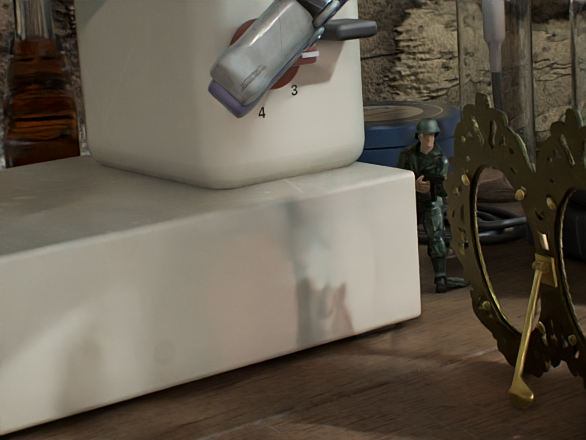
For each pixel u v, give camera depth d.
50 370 0.615
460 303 0.771
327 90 0.721
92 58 0.756
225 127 0.690
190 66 0.689
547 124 1.386
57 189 0.725
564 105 1.392
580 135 0.573
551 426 0.595
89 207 0.679
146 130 0.727
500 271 0.828
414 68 1.275
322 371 0.677
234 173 0.696
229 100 0.552
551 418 0.603
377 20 1.263
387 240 0.717
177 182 0.725
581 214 0.830
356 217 0.704
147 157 0.730
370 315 0.715
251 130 0.697
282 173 0.714
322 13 0.504
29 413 0.611
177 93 0.700
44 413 0.616
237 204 0.668
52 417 0.618
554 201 0.601
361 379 0.663
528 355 0.653
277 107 0.704
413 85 1.277
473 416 0.611
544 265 0.614
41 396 0.614
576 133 0.575
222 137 0.690
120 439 0.607
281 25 0.504
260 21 0.505
